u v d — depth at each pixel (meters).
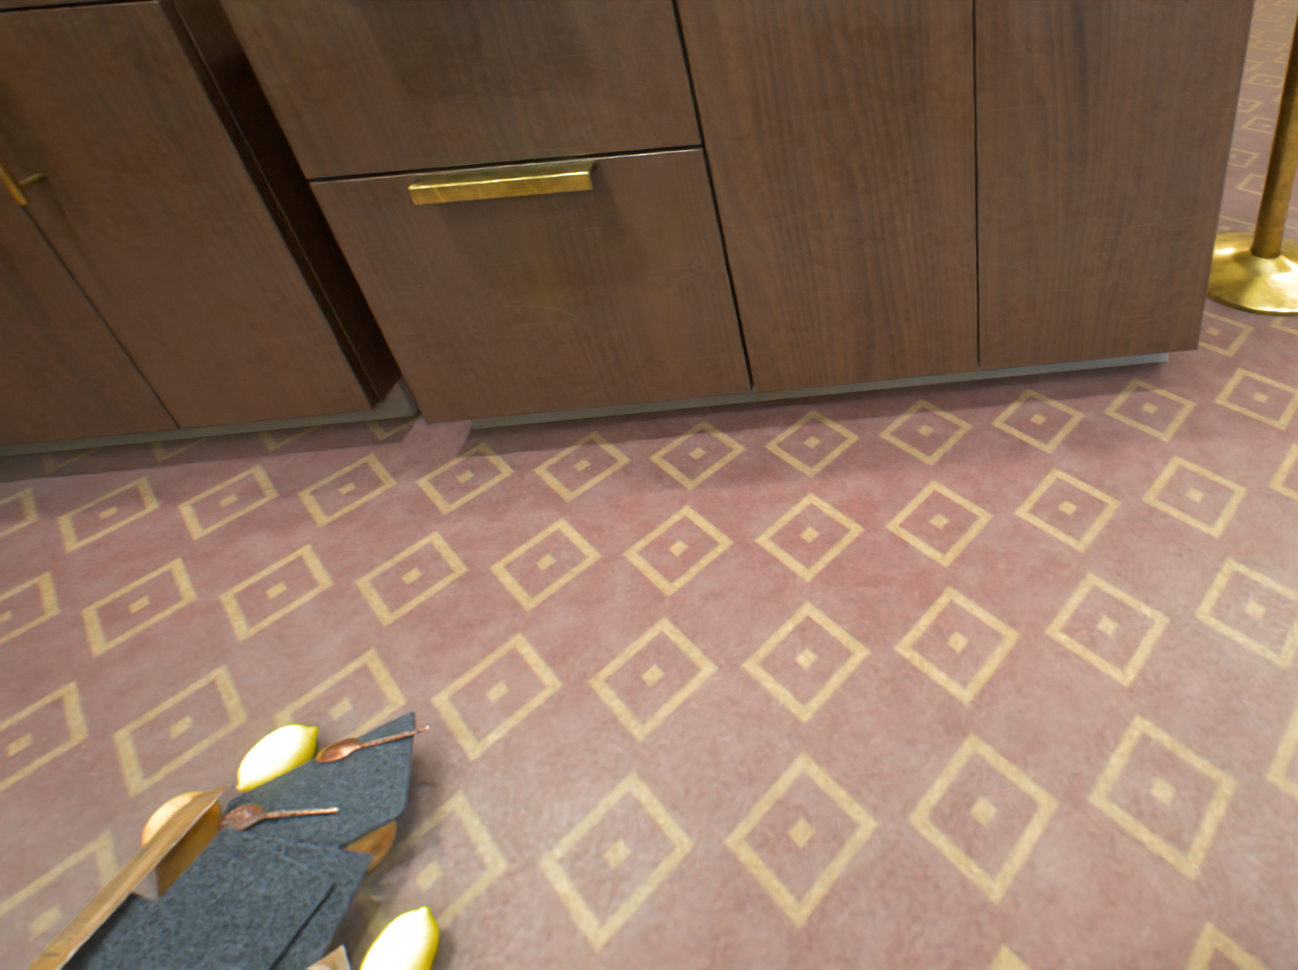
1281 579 0.973
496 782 0.824
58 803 0.833
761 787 0.804
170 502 1.205
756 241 1.073
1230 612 0.939
